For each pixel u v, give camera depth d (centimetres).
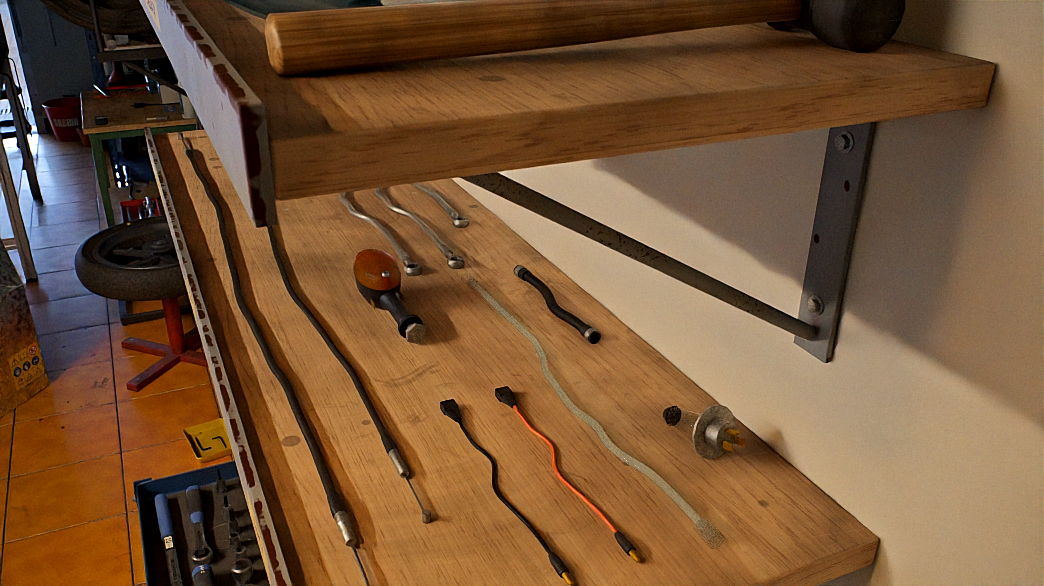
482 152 32.1
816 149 53.7
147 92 441.7
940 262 46.9
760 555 52.9
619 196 76.4
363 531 54.3
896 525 53.2
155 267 314.0
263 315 79.6
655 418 65.8
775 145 57.0
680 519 55.7
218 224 99.1
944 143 45.3
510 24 38.8
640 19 41.3
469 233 97.7
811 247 54.8
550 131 32.9
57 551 256.0
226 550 145.8
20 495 278.1
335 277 87.0
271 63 36.7
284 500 56.8
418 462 60.6
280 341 75.4
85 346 362.6
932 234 47.0
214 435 308.0
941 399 48.4
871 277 51.5
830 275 53.7
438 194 109.0
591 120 33.5
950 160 45.2
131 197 445.6
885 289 50.7
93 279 311.4
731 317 64.7
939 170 45.9
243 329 77.2
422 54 38.0
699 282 49.5
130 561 252.9
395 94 34.3
